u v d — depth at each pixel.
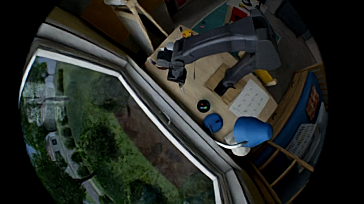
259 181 0.425
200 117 0.546
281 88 0.836
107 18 0.558
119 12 0.397
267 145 0.668
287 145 0.488
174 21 1.328
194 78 0.553
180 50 0.223
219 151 0.445
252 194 0.245
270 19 0.727
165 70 0.610
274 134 0.658
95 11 0.434
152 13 0.740
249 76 0.447
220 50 0.166
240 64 0.222
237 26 0.104
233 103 0.483
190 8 1.225
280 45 0.757
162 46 0.616
